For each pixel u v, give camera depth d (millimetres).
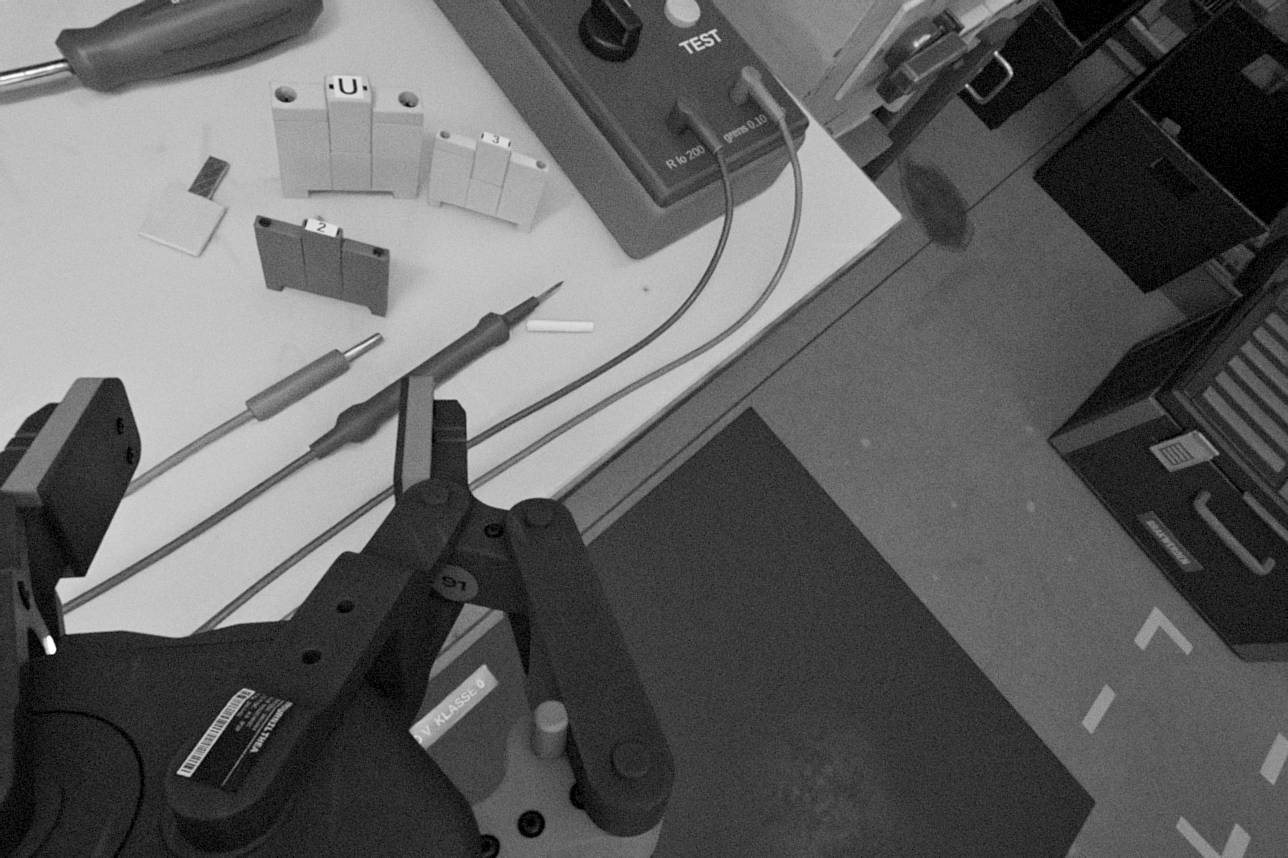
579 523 1276
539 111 374
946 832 1279
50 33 335
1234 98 1976
